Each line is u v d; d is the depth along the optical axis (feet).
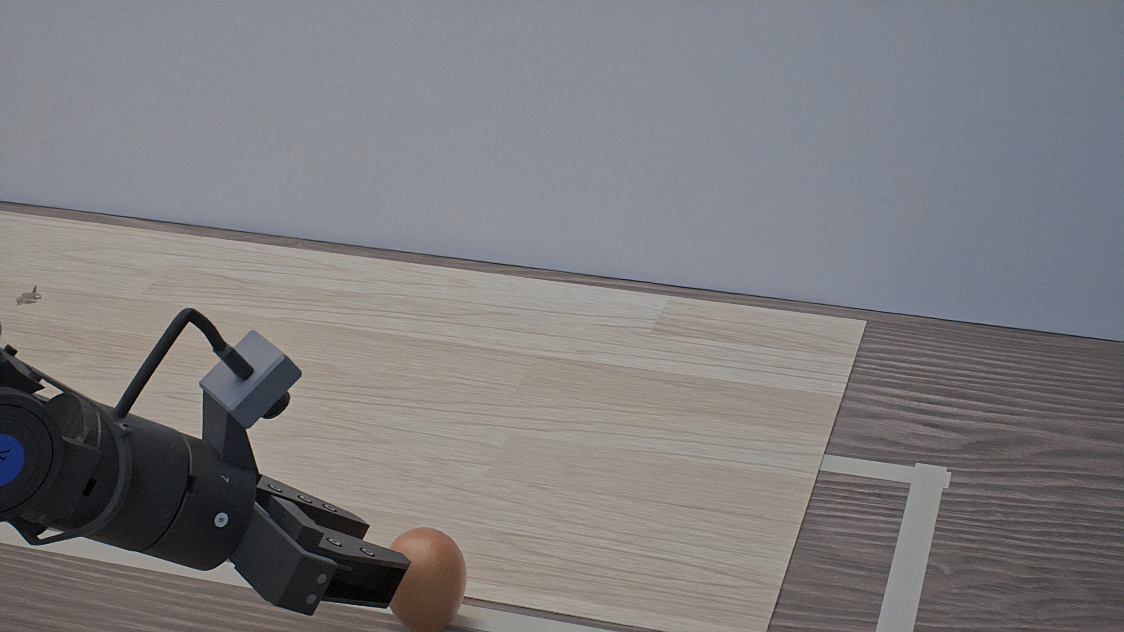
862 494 3.461
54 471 2.487
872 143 3.966
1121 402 3.768
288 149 4.396
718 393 3.800
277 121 4.370
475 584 3.200
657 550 3.291
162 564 3.262
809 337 4.021
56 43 4.452
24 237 4.505
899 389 3.820
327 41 4.237
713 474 3.519
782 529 3.350
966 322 4.259
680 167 4.121
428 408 3.748
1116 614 3.122
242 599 3.169
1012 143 3.877
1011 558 3.271
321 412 3.735
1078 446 3.613
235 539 2.700
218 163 4.471
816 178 4.039
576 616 3.122
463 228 4.353
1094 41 3.733
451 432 3.663
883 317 4.113
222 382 2.717
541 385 3.833
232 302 4.183
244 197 4.493
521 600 3.157
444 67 4.180
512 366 3.907
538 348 3.979
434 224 4.371
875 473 3.526
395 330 4.057
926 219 4.008
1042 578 3.216
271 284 4.266
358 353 3.962
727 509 3.409
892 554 3.284
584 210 4.239
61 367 3.910
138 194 4.579
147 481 2.590
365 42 4.210
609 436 3.647
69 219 4.610
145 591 3.191
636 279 4.280
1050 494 3.458
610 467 3.543
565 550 3.292
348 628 3.094
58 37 4.443
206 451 2.696
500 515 3.394
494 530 3.350
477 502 3.434
